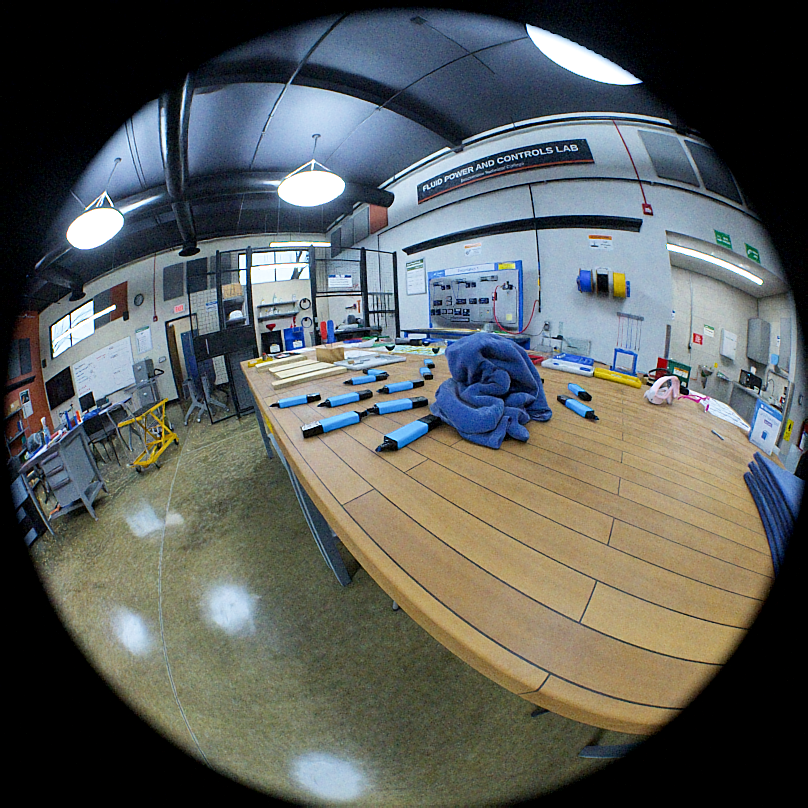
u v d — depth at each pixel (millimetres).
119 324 2412
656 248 1029
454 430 367
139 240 1737
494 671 79
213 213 2447
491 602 121
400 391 569
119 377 2757
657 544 111
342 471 278
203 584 708
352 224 4519
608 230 1380
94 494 714
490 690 396
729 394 1315
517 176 1794
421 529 192
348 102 937
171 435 2058
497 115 1183
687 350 2027
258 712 218
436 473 268
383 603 813
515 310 2533
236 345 2567
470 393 355
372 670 516
